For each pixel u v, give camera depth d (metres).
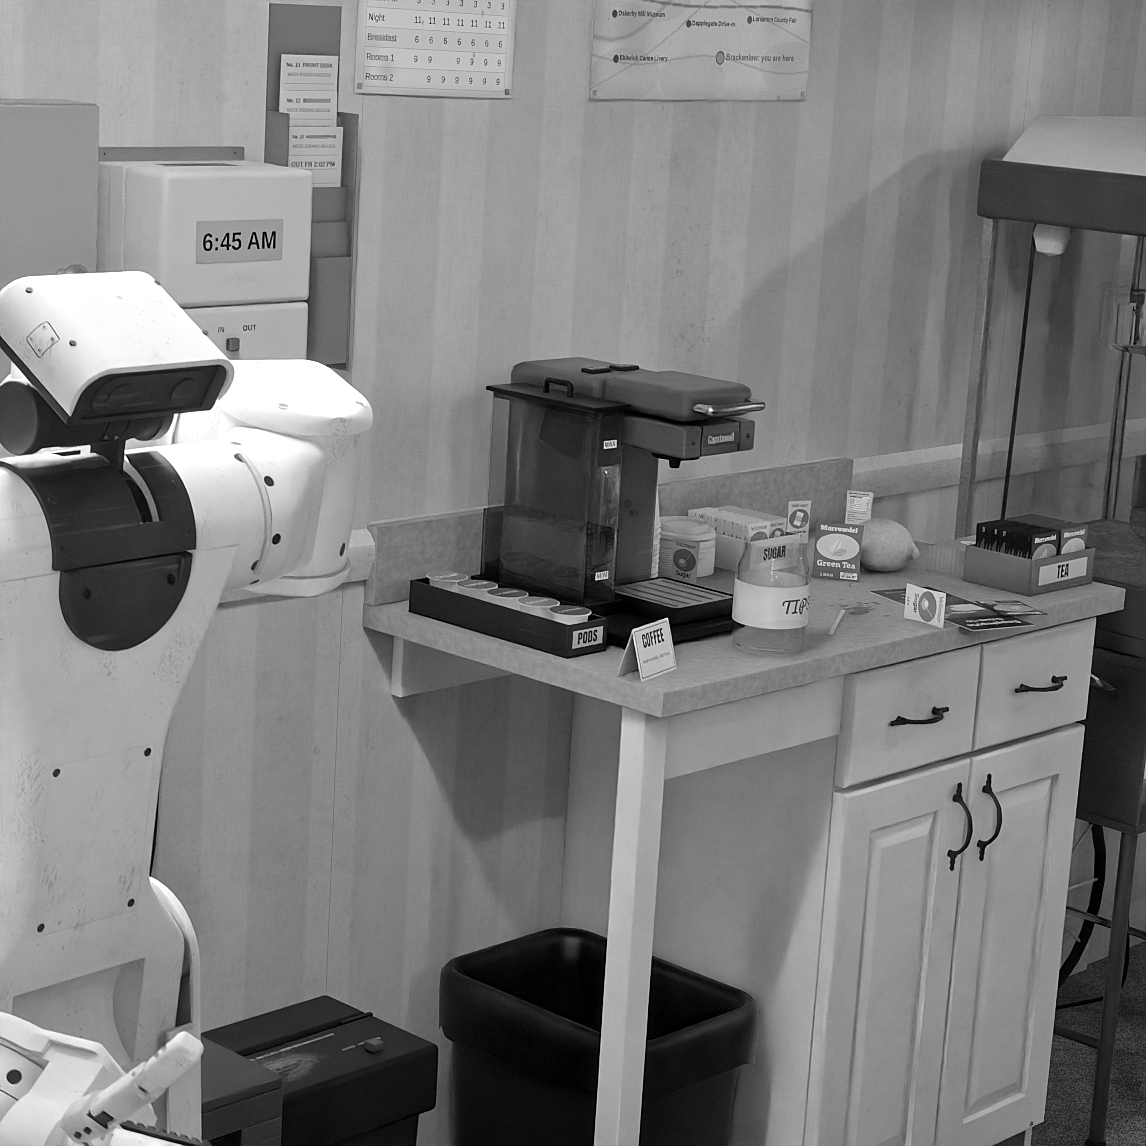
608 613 3.193
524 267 3.372
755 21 3.600
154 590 1.676
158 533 1.675
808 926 3.358
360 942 3.392
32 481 1.624
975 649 3.443
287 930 3.294
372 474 3.249
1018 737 3.562
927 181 3.958
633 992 3.068
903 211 3.929
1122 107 4.302
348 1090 3.074
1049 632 3.566
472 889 3.527
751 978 3.436
